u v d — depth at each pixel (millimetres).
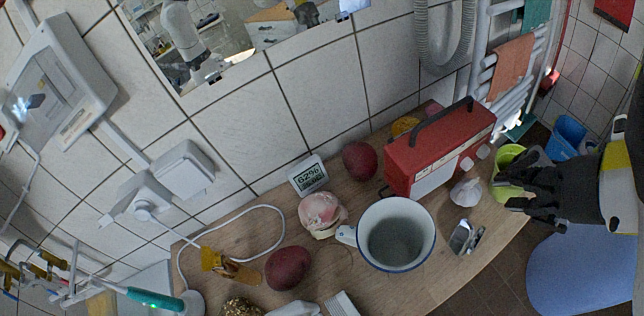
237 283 386
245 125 386
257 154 438
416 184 346
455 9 410
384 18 364
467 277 291
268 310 341
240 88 341
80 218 309
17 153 163
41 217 243
